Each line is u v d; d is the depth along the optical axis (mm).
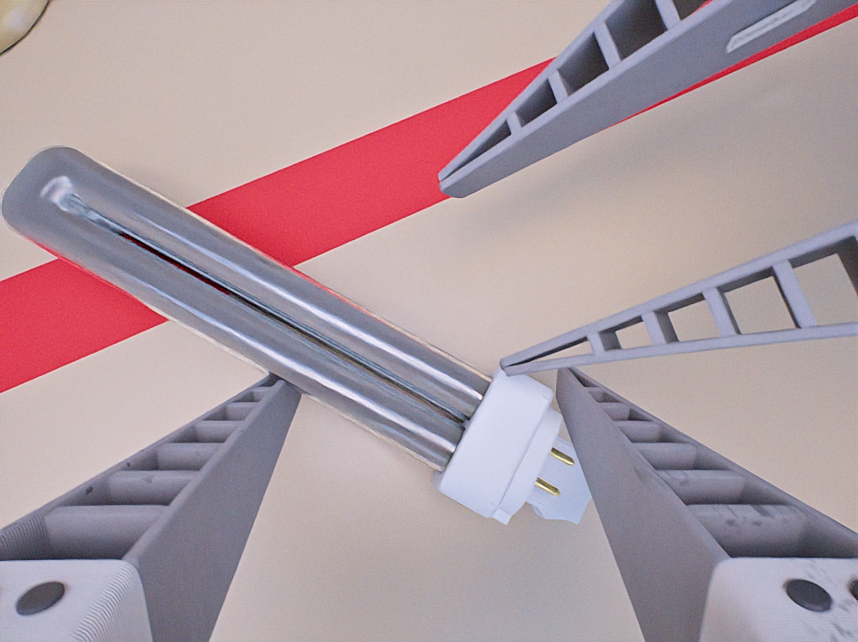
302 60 184
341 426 163
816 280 185
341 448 162
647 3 106
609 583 162
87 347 161
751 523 81
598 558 163
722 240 185
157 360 162
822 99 198
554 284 177
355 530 158
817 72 200
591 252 180
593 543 163
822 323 182
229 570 101
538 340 173
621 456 103
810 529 80
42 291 163
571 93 115
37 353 160
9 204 141
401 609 156
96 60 178
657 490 87
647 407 172
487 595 158
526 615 158
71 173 143
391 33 189
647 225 184
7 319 161
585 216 182
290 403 144
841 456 175
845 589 65
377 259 174
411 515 160
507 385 135
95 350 161
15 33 174
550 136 118
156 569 74
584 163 186
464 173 123
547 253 179
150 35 181
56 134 172
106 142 173
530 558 161
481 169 123
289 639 152
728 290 108
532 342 173
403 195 178
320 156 178
